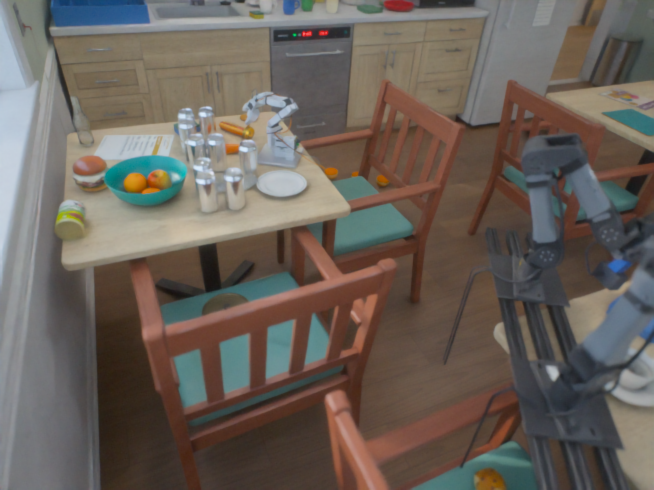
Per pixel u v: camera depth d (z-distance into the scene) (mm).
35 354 1201
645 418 997
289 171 1729
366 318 1226
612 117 2366
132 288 2269
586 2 7373
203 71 2993
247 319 968
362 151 3574
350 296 1084
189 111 1855
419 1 3467
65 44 2620
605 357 858
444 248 2651
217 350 1011
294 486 1564
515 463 1190
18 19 1905
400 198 1798
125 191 1564
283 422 1747
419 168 3402
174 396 1048
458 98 3934
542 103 2053
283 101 1681
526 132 3947
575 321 1215
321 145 2138
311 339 1479
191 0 3145
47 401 1217
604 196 1076
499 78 3781
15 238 1197
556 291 1250
